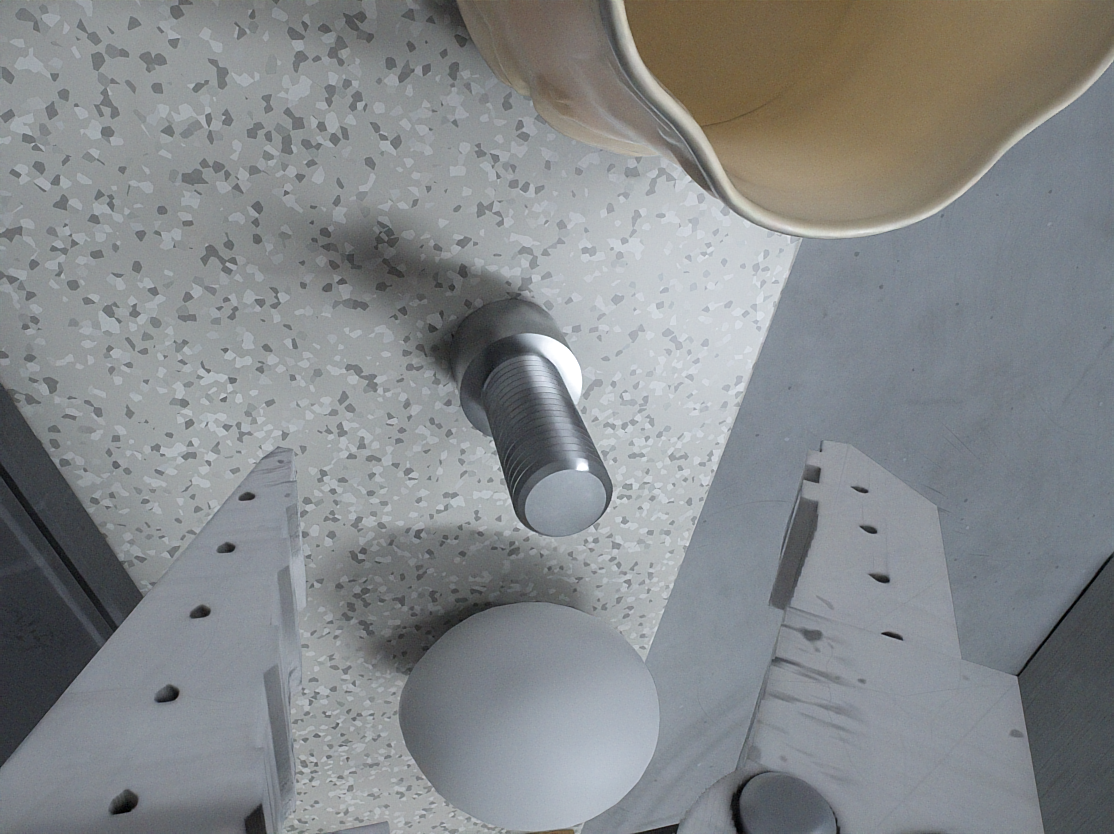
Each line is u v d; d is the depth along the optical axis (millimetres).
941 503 1610
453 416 214
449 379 207
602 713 211
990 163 101
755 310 218
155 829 53
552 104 139
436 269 191
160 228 172
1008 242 1312
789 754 51
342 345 196
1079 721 1845
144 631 70
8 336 177
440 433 215
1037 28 105
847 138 123
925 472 1552
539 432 159
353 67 165
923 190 105
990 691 57
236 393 196
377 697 263
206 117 163
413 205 182
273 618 75
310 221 179
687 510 251
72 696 63
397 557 234
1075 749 1844
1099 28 98
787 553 103
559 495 151
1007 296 1371
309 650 245
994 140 102
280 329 190
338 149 172
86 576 195
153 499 206
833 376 1375
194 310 183
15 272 170
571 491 152
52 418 189
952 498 1610
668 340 216
